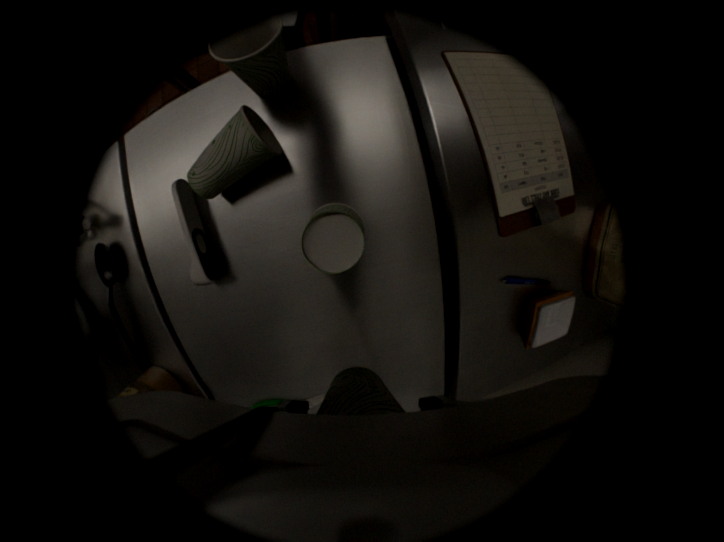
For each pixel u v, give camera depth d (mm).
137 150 221
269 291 302
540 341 305
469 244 294
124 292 291
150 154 227
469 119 237
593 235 285
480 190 270
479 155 255
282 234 280
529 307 313
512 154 248
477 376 372
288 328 321
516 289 319
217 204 262
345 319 319
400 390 368
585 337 378
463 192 271
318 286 303
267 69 155
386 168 260
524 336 327
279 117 233
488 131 238
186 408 57
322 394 355
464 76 211
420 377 361
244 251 284
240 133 175
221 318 312
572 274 318
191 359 336
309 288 303
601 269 273
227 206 264
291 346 330
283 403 106
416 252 294
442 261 1004
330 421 64
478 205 277
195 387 358
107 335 319
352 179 264
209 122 225
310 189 265
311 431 55
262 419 61
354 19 420
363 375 166
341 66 212
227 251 283
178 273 288
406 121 241
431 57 207
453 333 368
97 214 242
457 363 365
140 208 251
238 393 361
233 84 209
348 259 187
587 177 258
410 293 312
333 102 230
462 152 254
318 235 180
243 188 259
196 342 325
